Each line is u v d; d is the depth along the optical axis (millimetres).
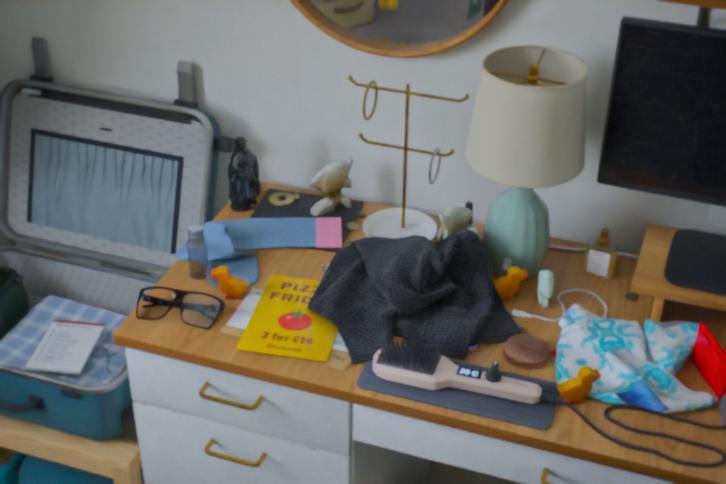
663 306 1812
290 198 2126
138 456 2025
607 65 1849
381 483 2022
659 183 1766
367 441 1731
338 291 1826
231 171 2044
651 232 1891
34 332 2187
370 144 2094
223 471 1891
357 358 1728
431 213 2131
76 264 2269
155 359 1797
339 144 2118
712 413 1638
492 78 1698
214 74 2129
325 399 1712
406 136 1930
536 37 1865
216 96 2155
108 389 1949
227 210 2100
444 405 1640
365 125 2075
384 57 1984
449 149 2041
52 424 2029
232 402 1742
